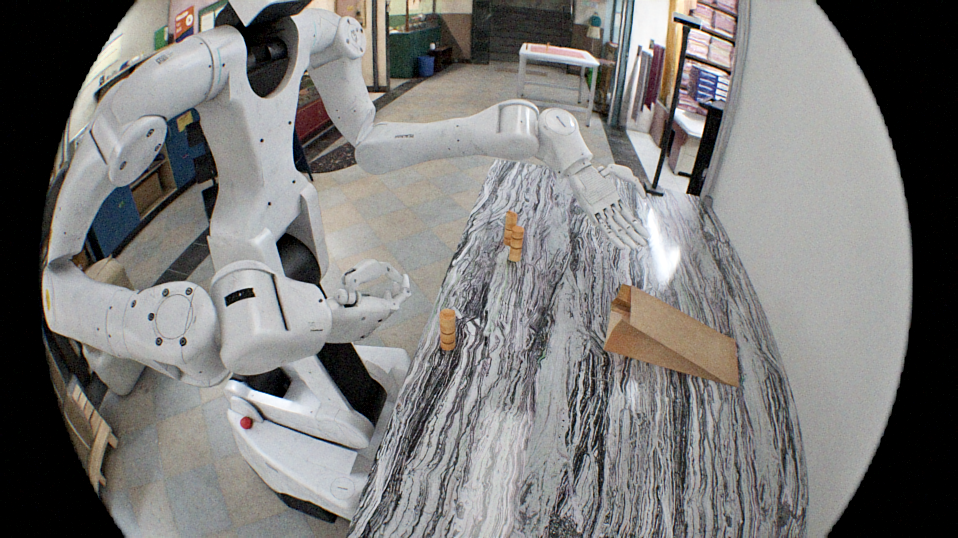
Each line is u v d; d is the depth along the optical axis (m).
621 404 0.569
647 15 3.313
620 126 4.294
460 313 0.716
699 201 1.137
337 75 0.623
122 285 1.223
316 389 0.824
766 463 0.449
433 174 2.977
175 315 0.271
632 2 3.256
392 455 0.495
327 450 0.905
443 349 0.650
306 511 0.992
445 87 5.395
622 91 3.994
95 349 1.048
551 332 0.687
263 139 0.470
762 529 0.354
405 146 0.737
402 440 0.515
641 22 3.393
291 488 0.897
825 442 0.386
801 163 0.590
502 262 0.835
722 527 0.380
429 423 0.540
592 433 0.530
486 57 7.075
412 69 5.993
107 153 0.226
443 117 4.154
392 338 1.712
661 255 0.883
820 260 0.523
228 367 0.303
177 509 0.907
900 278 0.240
